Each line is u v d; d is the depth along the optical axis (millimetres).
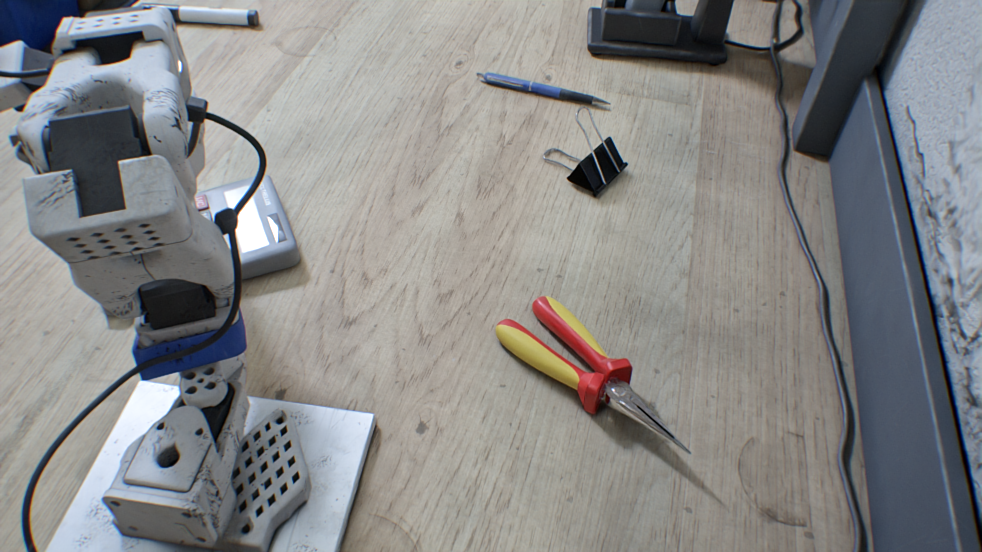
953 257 441
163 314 380
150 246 291
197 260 322
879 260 515
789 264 597
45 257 572
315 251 587
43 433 465
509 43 825
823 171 685
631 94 763
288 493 416
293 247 562
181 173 438
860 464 472
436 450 468
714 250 605
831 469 469
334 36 823
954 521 350
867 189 569
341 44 811
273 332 529
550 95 749
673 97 762
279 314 541
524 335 514
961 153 457
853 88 647
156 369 389
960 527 348
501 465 463
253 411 472
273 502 420
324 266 576
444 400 495
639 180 665
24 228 593
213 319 391
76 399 484
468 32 839
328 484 439
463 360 518
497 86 763
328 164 664
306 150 677
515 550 425
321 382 501
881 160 551
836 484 461
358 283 565
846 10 605
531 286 570
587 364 520
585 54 815
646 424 467
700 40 807
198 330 392
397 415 485
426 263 583
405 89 753
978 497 362
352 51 802
